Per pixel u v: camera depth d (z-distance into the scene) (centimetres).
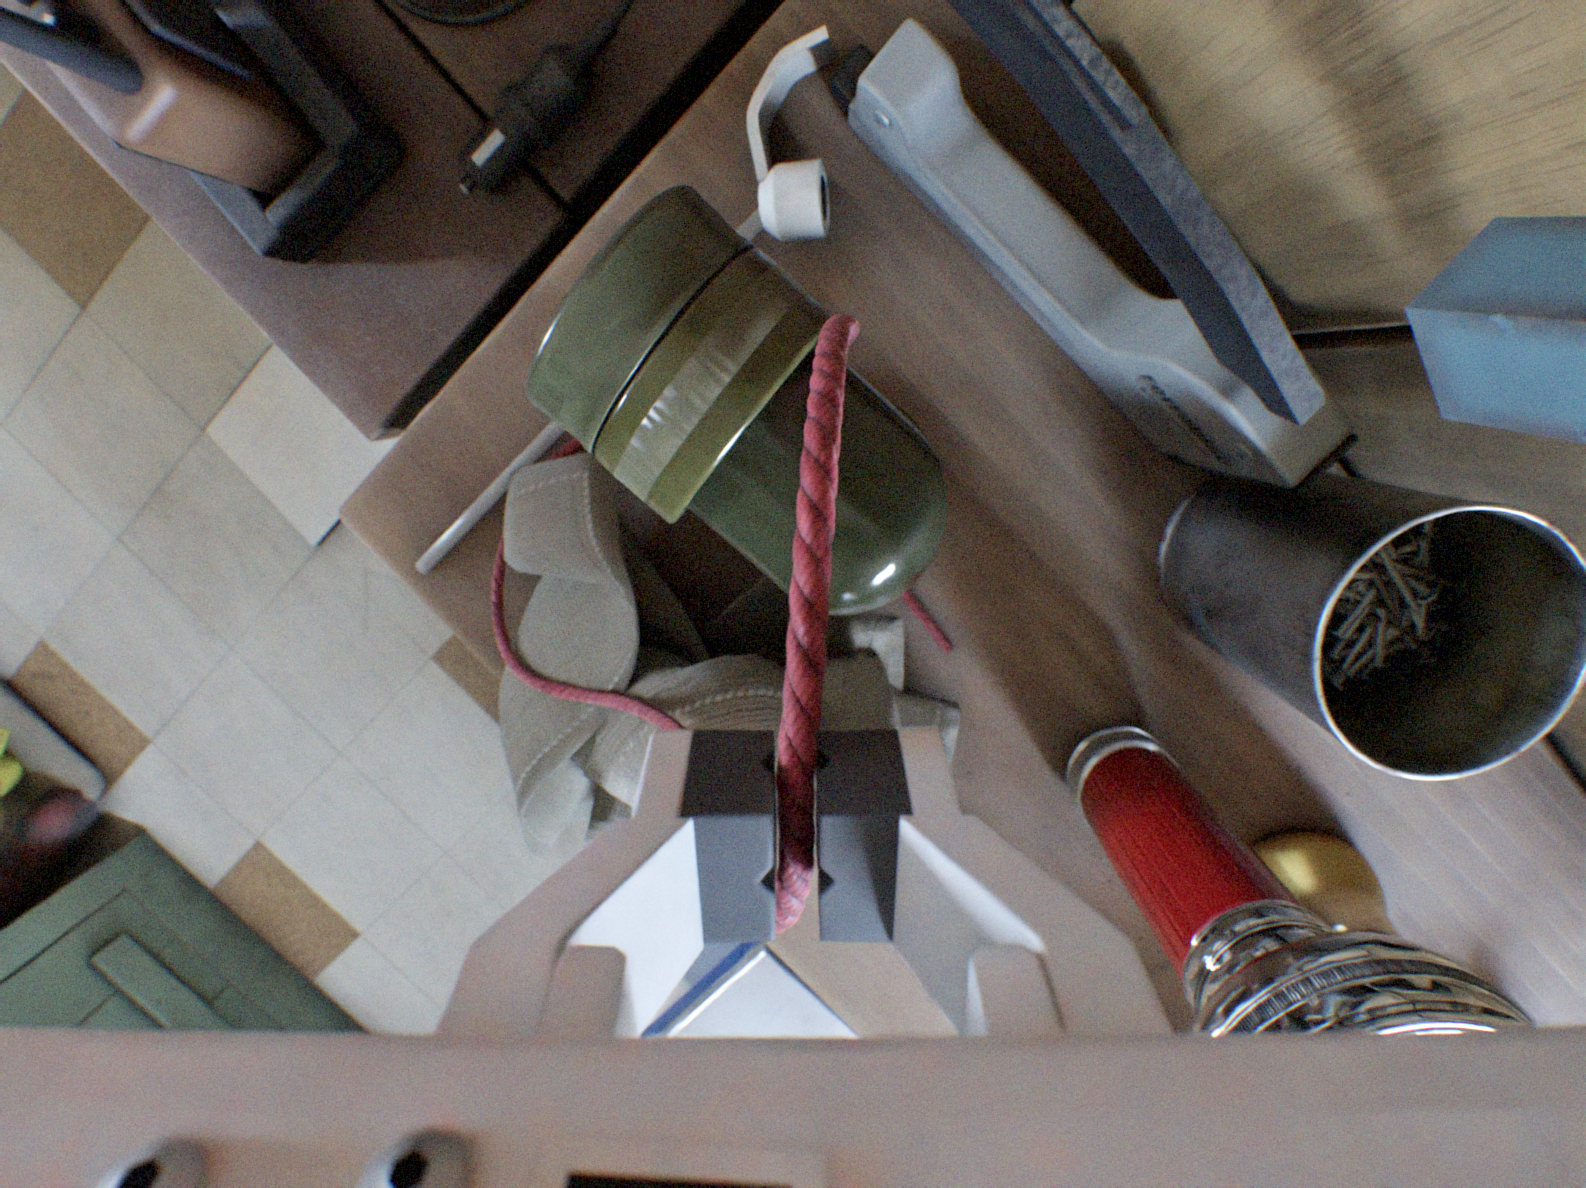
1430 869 36.2
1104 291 27.5
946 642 34.6
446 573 35.7
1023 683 35.3
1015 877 7.7
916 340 32.4
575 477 31.3
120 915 128.0
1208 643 31.8
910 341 32.4
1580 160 15.5
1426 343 11.5
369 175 36.3
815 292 32.2
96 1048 5.5
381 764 134.5
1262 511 28.0
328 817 137.4
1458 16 15.6
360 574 127.1
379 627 128.9
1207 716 35.1
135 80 26.2
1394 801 35.5
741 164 31.3
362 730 133.3
